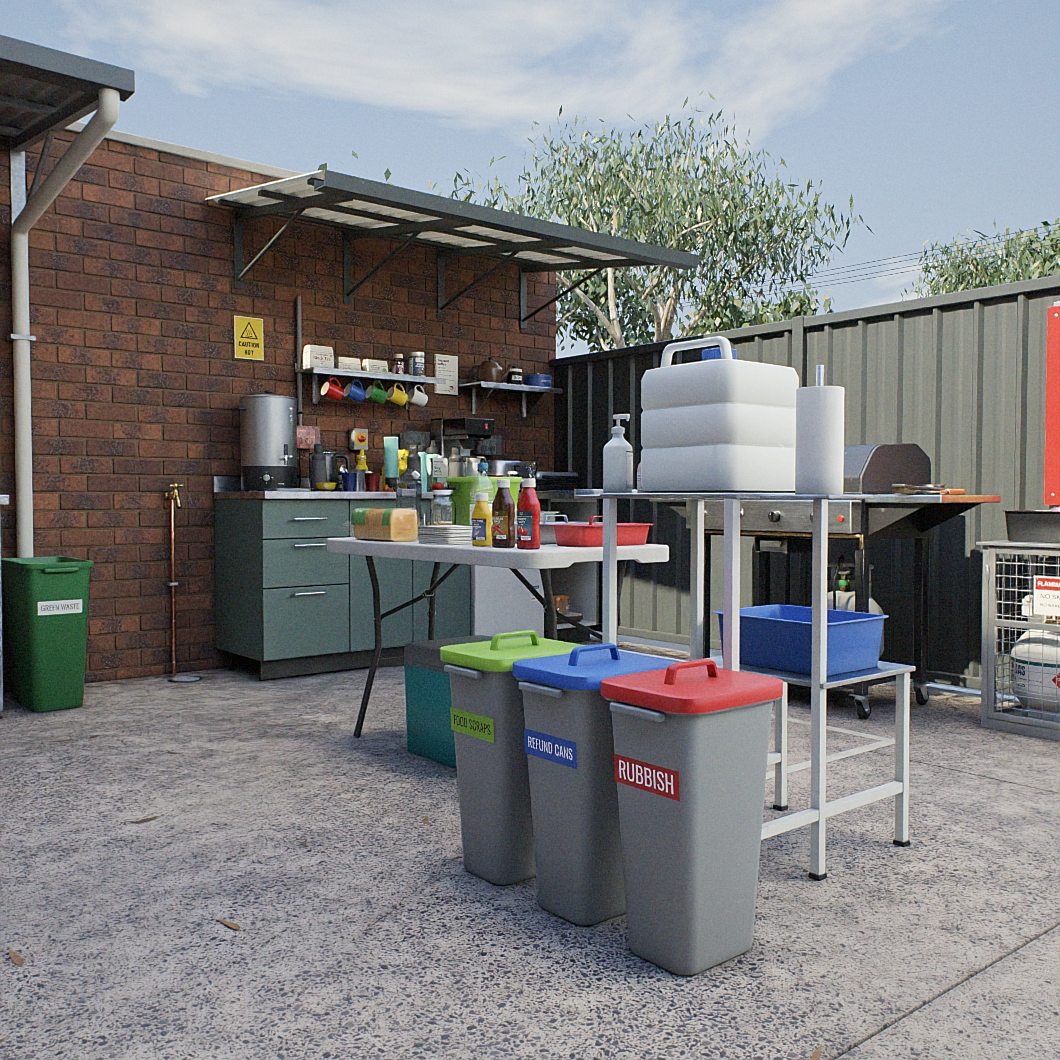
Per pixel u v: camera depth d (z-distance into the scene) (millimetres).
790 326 5130
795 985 1838
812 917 2134
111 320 4856
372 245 5748
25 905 2203
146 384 4964
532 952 1968
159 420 5008
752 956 1953
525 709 2166
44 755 3478
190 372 5101
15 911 2172
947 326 4524
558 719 2079
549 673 2064
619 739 1940
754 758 1932
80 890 2285
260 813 2832
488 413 6299
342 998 1789
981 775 3228
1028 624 3758
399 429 5889
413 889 2282
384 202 4341
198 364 5125
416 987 1828
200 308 5133
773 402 2282
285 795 3002
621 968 1902
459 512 3661
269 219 5357
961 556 4493
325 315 5570
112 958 1949
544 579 2940
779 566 5257
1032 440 4245
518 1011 1743
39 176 4301
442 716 3337
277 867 2420
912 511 3851
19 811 2860
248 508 4863
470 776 2344
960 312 4475
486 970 1893
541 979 1858
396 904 2199
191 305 5102
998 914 2155
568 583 6350
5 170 4553
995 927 2090
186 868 2416
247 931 2065
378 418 5806
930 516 4221
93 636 4842
